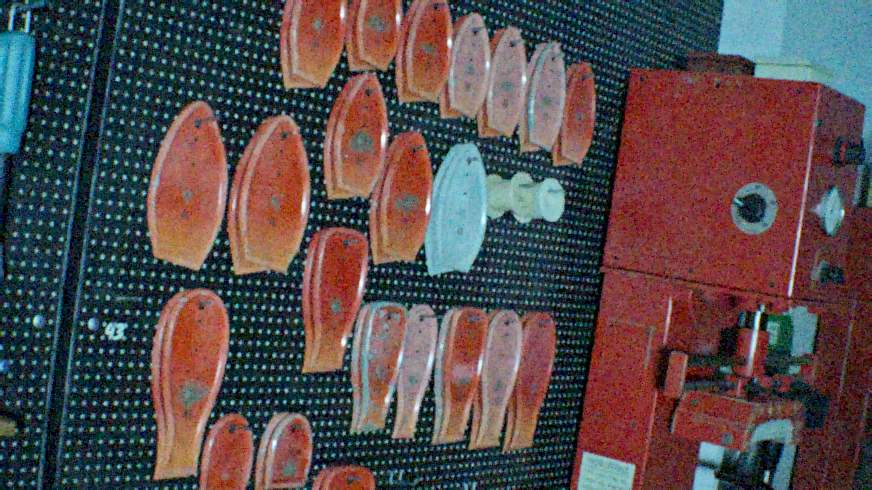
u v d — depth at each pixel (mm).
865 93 2600
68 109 1123
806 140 1572
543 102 1635
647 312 1711
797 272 1577
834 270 1610
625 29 1800
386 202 1428
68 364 1158
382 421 1475
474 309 1577
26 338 1118
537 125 1630
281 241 1315
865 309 2418
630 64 1821
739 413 1615
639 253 1719
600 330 1757
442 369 1573
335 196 1390
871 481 2663
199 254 1254
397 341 1480
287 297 1364
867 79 2601
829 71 1667
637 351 1714
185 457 1252
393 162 1435
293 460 1373
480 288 1619
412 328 1521
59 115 1116
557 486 1818
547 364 1720
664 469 1737
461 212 1535
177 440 1242
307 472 1389
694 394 1667
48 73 1101
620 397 1725
